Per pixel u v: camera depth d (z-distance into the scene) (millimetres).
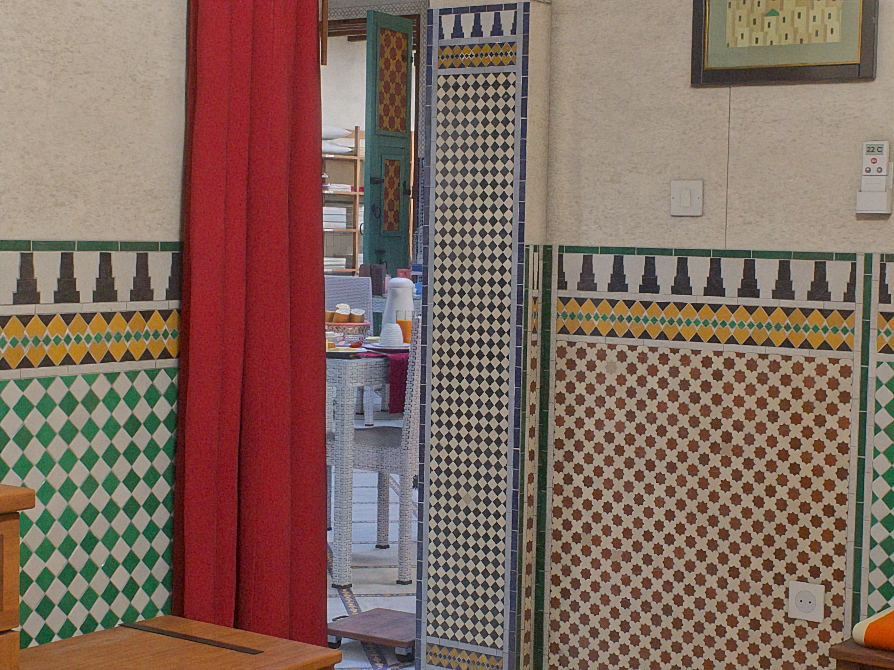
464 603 4234
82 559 2989
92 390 2988
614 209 4058
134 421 3074
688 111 3933
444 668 4278
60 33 2890
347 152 15583
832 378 3747
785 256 3802
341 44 15841
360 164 16163
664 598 4015
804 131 3767
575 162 4116
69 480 2955
